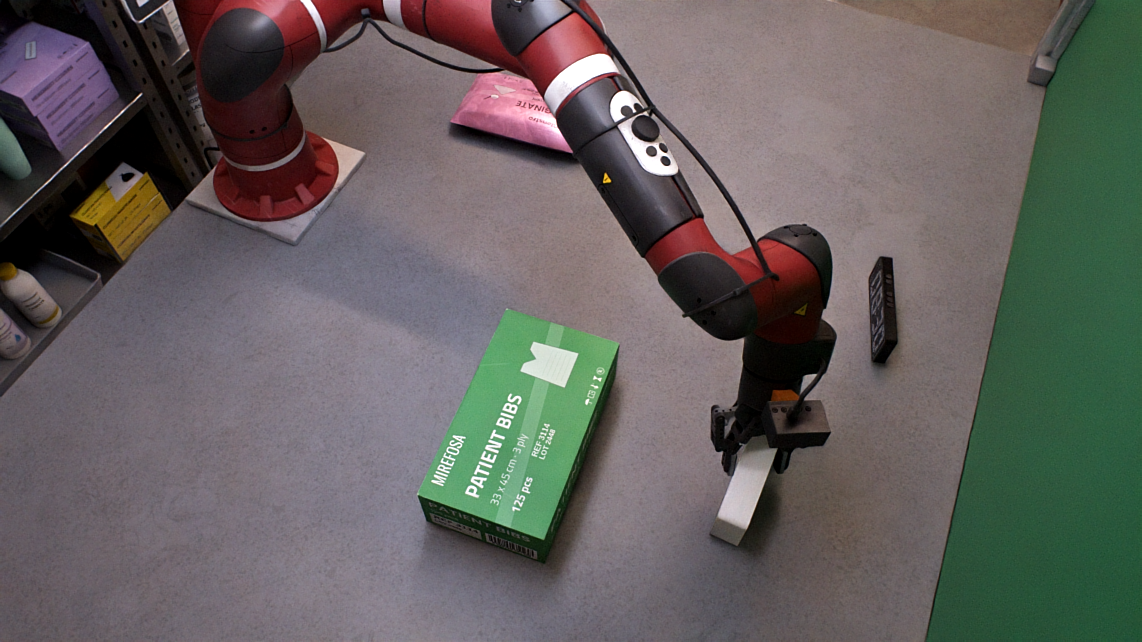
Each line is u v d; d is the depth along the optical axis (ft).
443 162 4.862
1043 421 3.094
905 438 3.931
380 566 3.596
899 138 4.982
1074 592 2.357
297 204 4.584
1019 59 5.364
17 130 5.926
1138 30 3.804
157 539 3.655
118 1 5.819
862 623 3.477
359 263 4.466
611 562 3.610
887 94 5.185
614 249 4.525
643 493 3.779
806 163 4.870
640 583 3.562
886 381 4.094
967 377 4.108
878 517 3.723
